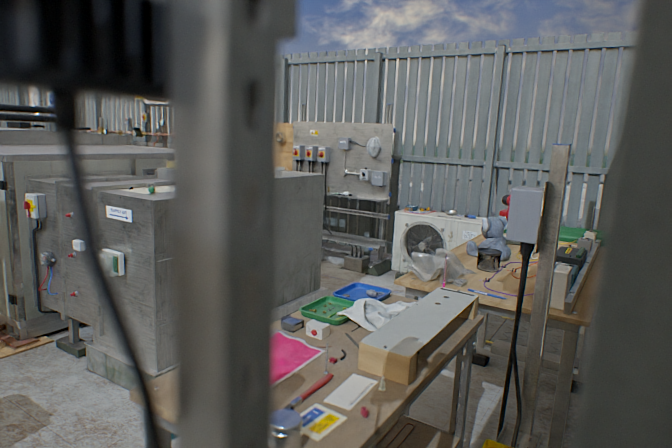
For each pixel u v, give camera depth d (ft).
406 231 14.304
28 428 6.880
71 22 0.747
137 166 11.044
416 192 15.830
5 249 9.215
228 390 0.834
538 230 4.337
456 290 5.198
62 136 0.854
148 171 11.256
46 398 7.645
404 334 3.979
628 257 0.884
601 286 0.916
